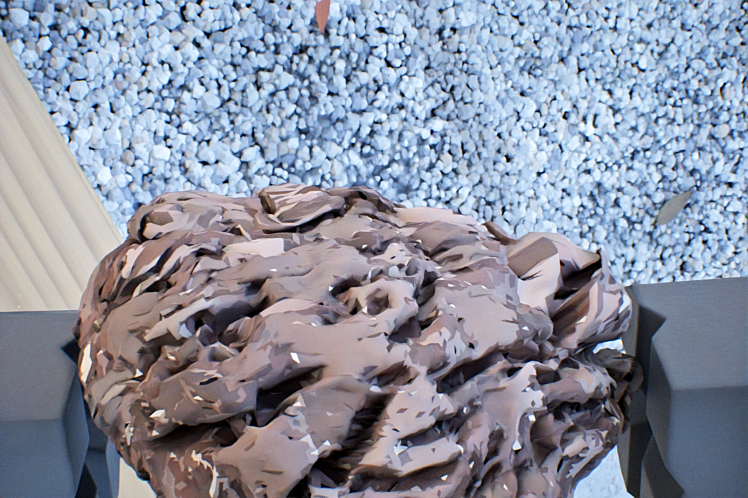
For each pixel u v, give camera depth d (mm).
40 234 327
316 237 96
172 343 89
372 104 1456
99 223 336
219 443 86
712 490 100
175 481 87
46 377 100
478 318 93
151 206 98
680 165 1739
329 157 1440
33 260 327
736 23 1762
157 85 1295
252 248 93
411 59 1461
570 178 1633
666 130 1709
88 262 335
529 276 98
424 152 1490
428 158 1497
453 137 1512
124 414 89
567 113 1619
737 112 1786
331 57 1405
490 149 1547
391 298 91
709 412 96
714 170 1777
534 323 95
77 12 1237
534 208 1594
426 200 1524
